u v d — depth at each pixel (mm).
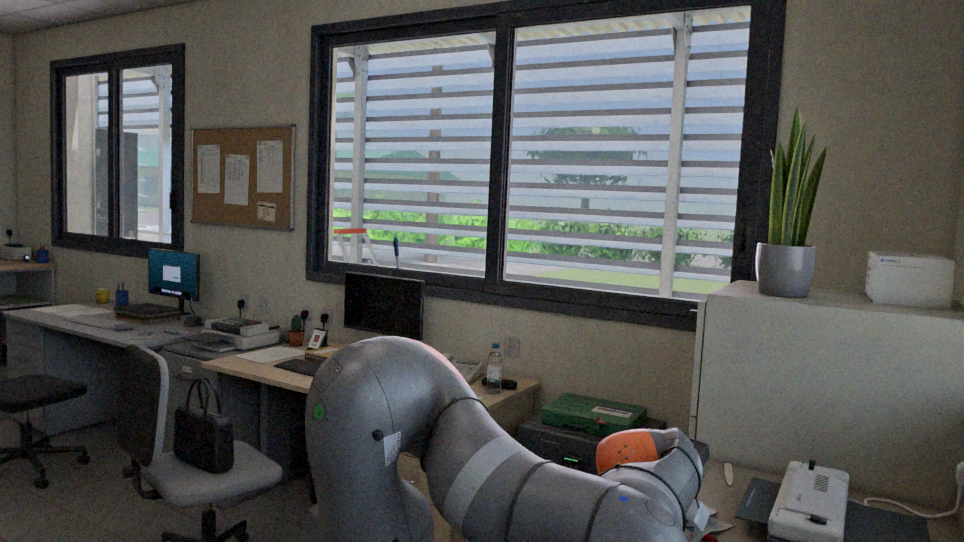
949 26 2243
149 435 2291
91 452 3841
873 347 1578
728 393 1753
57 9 4474
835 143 2441
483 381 2933
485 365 3252
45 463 3654
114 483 3459
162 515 3144
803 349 1656
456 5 3213
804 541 1247
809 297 1783
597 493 760
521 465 822
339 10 3578
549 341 3072
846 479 1480
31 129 5231
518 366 3161
